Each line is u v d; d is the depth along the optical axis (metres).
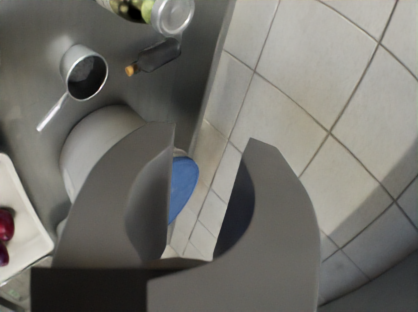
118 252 0.054
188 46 0.434
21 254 0.397
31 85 0.262
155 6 0.180
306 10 0.276
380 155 0.278
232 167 0.517
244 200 0.090
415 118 0.217
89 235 0.056
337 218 0.371
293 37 0.310
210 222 0.671
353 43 0.249
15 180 0.280
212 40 0.389
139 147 0.091
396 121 0.242
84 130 0.367
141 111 0.494
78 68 0.306
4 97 0.231
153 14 0.184
